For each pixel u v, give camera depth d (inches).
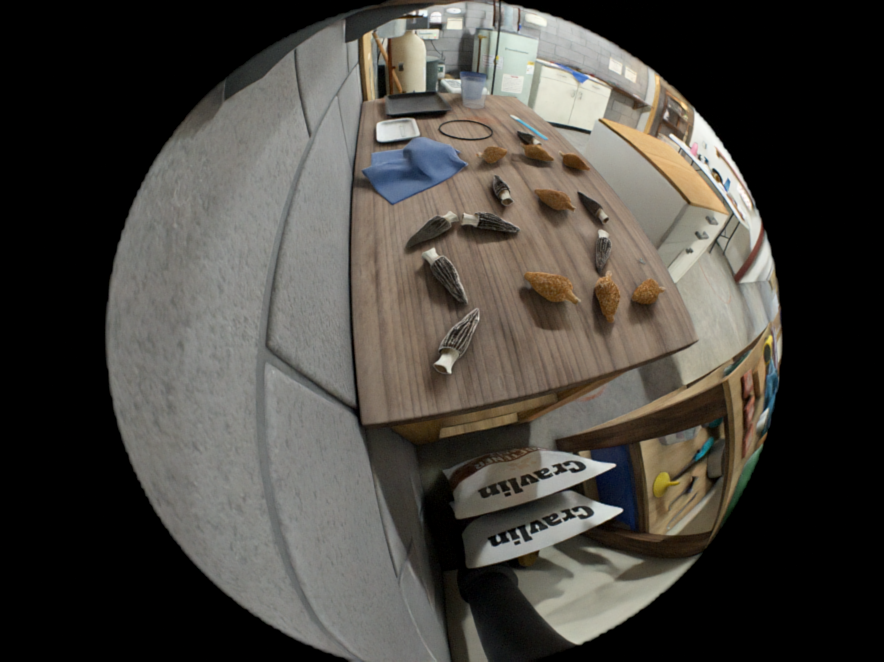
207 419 2.41
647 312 12.70
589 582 16.89
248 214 3.91
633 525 21.61
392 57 34.47
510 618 8.71
